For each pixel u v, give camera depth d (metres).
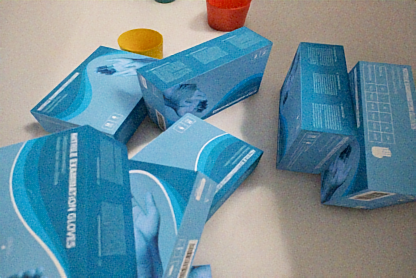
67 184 0.191
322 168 0.375
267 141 0.427
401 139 0.283
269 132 0.438
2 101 0.382
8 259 0.178
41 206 0.189
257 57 0.398
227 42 0.390
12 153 0.218
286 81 0.445
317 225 0.350
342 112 0.316
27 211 0.190
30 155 0.212
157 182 0.234
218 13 0.558
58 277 0.163
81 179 0.189
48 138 0.215
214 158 0.346
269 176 0.391
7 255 0.179
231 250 0.332
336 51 0.382
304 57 0.374
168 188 0.229
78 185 0.188
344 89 0.338
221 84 0.398
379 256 0.325
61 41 0.530
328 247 0.334
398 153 0.276
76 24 0.582
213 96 0.411
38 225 0.183
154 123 0.447
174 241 0.208
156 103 0.375
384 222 0.346
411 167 0.270
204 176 0.240
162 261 0.204
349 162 0.307
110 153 0.227
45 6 0.511
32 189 0.197
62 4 0.563
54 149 0.208
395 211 0.348
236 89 0.435
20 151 0.217
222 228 0.347
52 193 0.191
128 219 0.219
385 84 0.314
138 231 0.220
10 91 0.398
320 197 0.372
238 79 0.415
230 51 0.378
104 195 0.200
